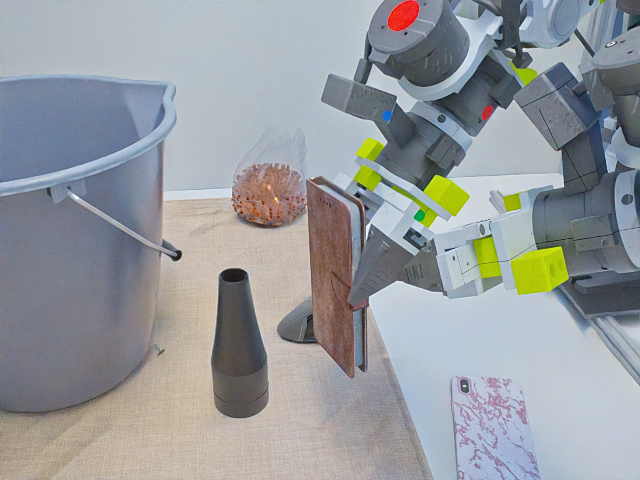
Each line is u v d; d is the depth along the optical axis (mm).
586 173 373
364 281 485
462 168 1141
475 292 372
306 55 999
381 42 458
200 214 1005
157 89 681
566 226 379
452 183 473
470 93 501
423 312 793
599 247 359
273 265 880
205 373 689
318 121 1057
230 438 611
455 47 458
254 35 972
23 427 615
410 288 839
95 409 639
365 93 467
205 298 810
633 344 712
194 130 1033
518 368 706
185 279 846
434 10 437
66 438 605
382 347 732
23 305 528
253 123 1042
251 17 958
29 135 718
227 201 1046
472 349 733
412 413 645
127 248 571
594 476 577
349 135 1077
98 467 576
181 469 577
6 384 585
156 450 596
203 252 906
